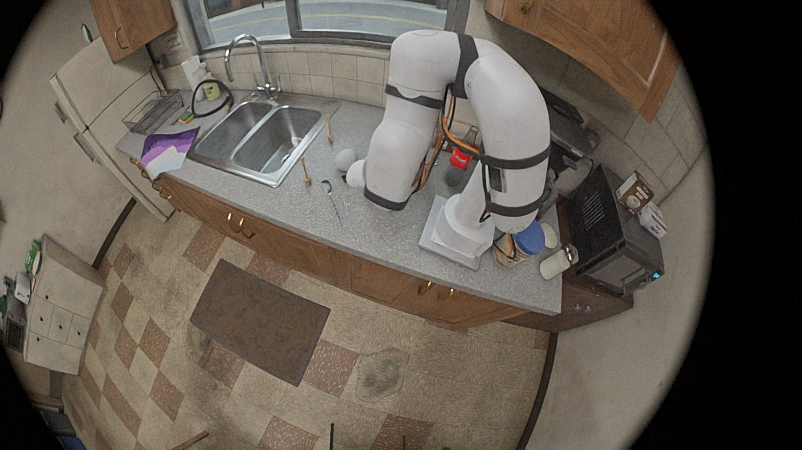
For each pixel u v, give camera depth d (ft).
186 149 2.671
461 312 2.689
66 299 2.546
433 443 2.653
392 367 3.674
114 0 0.969
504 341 3.667
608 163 1.633
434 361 3.663
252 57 2.821
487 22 1.435
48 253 2.105
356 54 2.387
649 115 0.437
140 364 3.284
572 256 1.231
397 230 1.923
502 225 0.959
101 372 2.745
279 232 2.738
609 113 1.222
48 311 1.760
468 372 3.438
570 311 2.250
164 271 4.739
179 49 2.948
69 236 3.343
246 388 3.407
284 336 4.039
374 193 1.237
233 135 3.283
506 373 3.259
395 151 0.951
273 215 2.041
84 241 3.981
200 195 3.033
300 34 2.546
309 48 2.502
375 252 1.826
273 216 2.035
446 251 1.756
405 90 0.823
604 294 1.604
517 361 3.353
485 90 0.546
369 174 1.156
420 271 1.723
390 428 2.962
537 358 3.268
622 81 0.504
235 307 4.333
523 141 0.539
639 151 1.116
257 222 2.798
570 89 1.422
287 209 2.071
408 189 1.132
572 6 0.435
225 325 4.106
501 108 0.514
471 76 0.620
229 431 2.786
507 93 0.483
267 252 4.066
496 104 0.522
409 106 0.874
